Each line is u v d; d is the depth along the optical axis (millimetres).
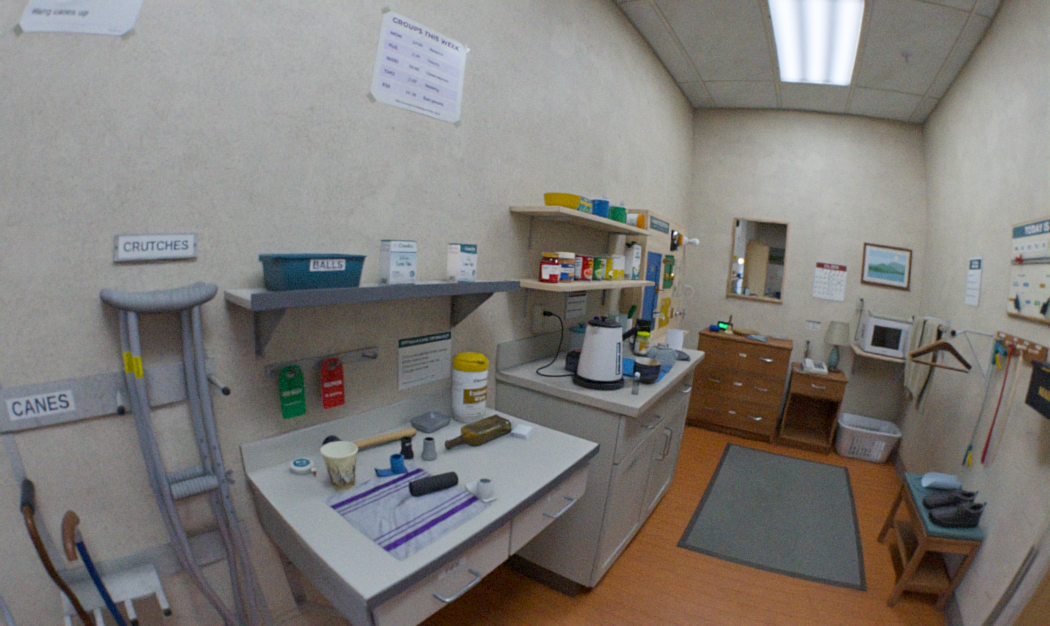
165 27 466
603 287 1642
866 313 2751
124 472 541
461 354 1252
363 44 862
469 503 813
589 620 1316
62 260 420
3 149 258
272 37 669
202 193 645
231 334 747
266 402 831
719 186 3388
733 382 3070
